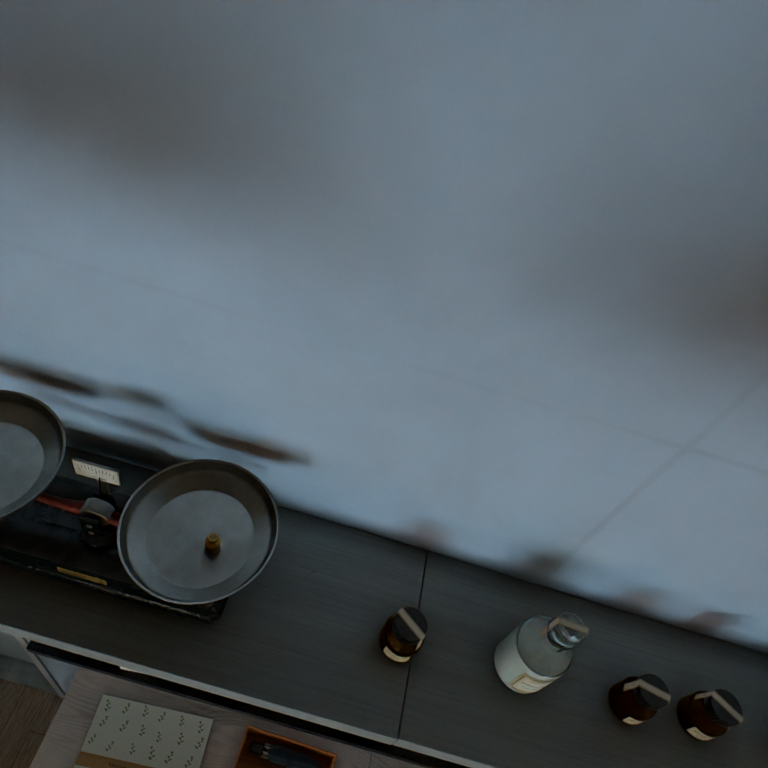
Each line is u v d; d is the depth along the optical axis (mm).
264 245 625
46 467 828
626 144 479
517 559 991
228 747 1998
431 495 907
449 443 805
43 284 741
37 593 874
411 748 873
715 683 991
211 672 856
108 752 1915
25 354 856
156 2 474
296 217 592
